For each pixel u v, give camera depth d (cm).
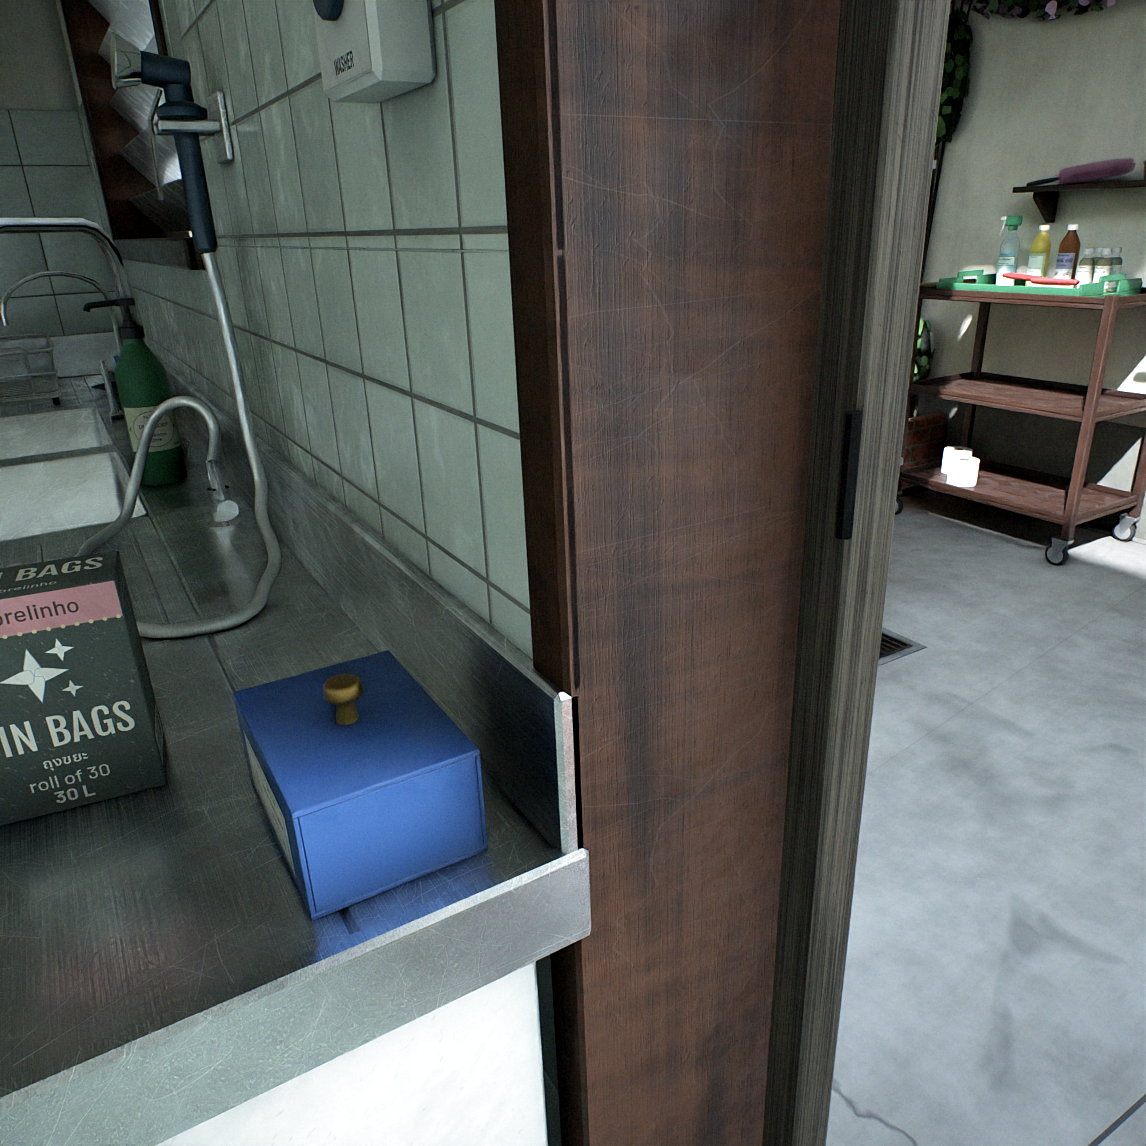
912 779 198.8
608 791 50.2
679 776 53.0
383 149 52.4
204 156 97.6
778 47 40.9
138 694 55.9
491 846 51.9
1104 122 314.5
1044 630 266.2
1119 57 305.8
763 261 44.3
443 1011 50.9
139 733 56.8
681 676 50.4
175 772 60.1
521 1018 54.6
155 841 53.3
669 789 52.9
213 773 59.8
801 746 65.4
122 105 188.9
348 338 66.7
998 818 185.1
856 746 62.9
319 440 81.4
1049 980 146.0
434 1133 53.7
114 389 209.9
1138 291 306.4
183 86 83.1
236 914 47.4
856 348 52.2
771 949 64.0
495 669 52.8
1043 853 174.6
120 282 146.0
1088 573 306.1
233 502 105.1
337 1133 49.6
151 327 181.7
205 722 66.1
